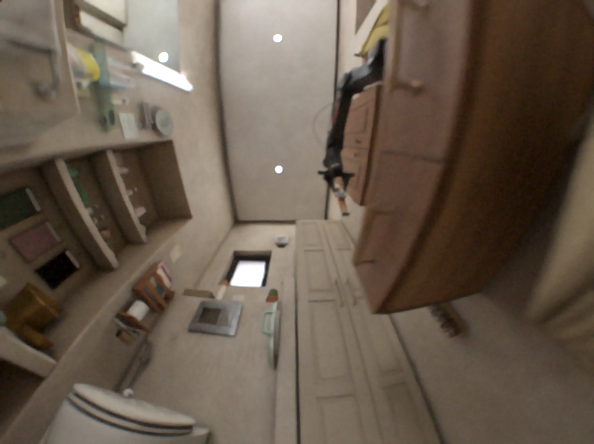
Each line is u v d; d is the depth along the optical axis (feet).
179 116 3.216
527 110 0.273
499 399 0.508
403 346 1.869
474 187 0.464
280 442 0.980
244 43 3.921
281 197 7.369
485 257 0.704
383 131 0.790
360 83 1.255
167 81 2.432
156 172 3.550
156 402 1.394
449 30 0.244
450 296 0.906
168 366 1.922
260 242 6.587
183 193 3.944
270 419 1.516
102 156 1.942
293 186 7.105
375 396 1.339
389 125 0.722
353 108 2.544
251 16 3.365
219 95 5.081
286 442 0.983
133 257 2.647
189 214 4.302
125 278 2.128
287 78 4.750
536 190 0.452
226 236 6.912
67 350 0.875
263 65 4.438
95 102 1.206
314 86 4.931
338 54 4.330
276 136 5.937
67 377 0.744
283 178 6.895
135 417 0.561
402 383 1.427
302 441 0.988
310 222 5.292
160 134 2.723
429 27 0.303
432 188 0.492
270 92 5.009
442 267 0.708
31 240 0.986
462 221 0.551
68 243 1.618
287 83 4.852
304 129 5.823
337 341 2.032
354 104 2.473
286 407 1.300
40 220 1.134
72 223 1.636
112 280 2.026
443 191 0.487
